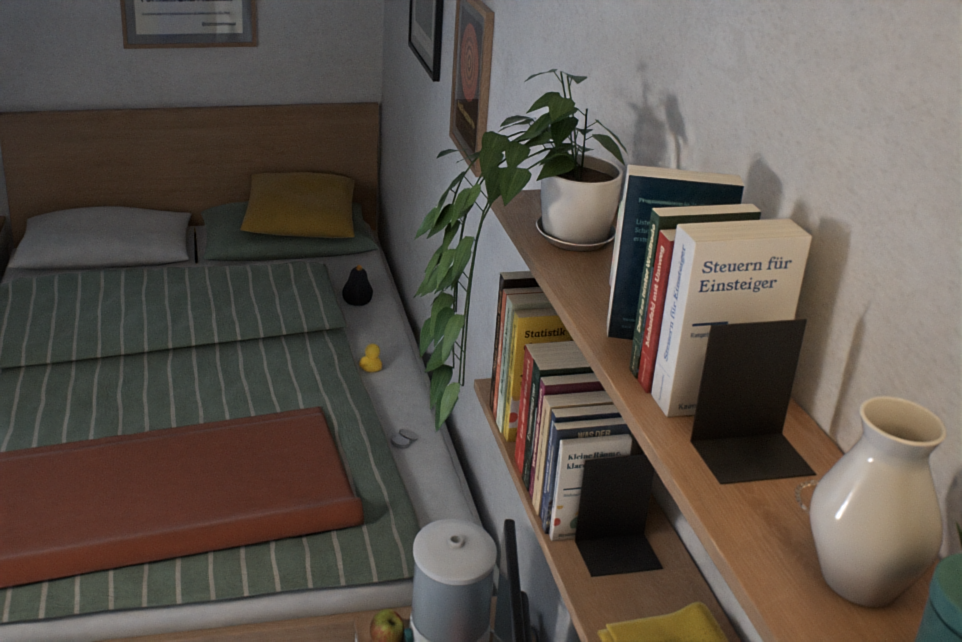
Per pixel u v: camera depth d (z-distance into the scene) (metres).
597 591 1.384
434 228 1.536
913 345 0.968
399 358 3.154
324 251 3.711
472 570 1.932
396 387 3.009
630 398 1.160
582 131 1.549
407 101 3.466
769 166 1.208
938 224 0.928
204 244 3.835
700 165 1.381
